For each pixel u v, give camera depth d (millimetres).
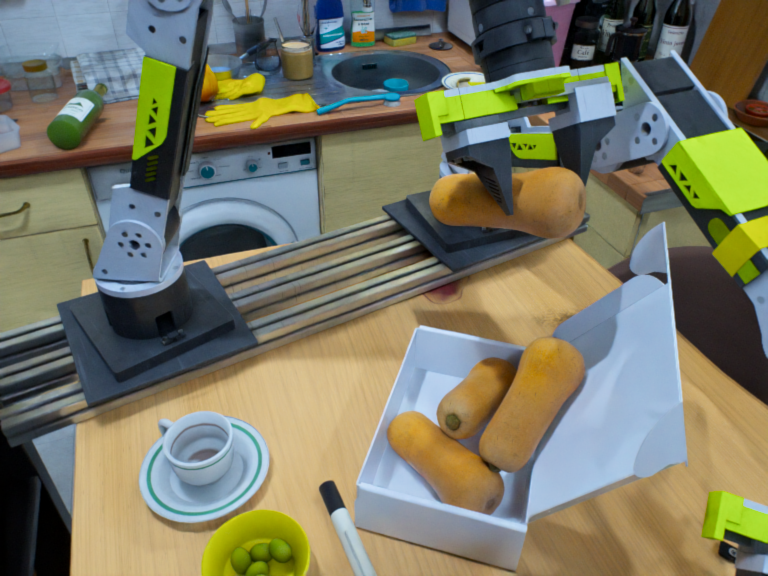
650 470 426
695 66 1853
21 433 654
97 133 1591
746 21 1701
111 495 613
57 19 1873
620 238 1511
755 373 1018
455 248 873
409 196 965
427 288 861
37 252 1645
